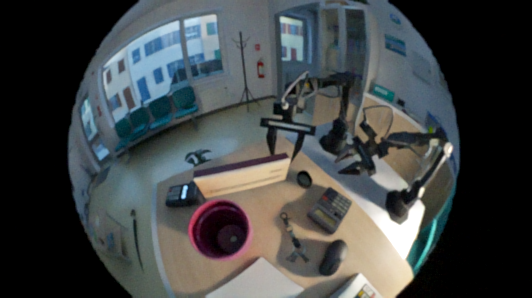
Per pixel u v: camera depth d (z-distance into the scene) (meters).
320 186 0.421
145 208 1.041
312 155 0.689
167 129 2.395
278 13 1.617
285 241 0.296
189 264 0.231
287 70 3.034
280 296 0.172
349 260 0.217
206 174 0.292
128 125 1.651
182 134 2.232
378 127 0.949
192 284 0.182
